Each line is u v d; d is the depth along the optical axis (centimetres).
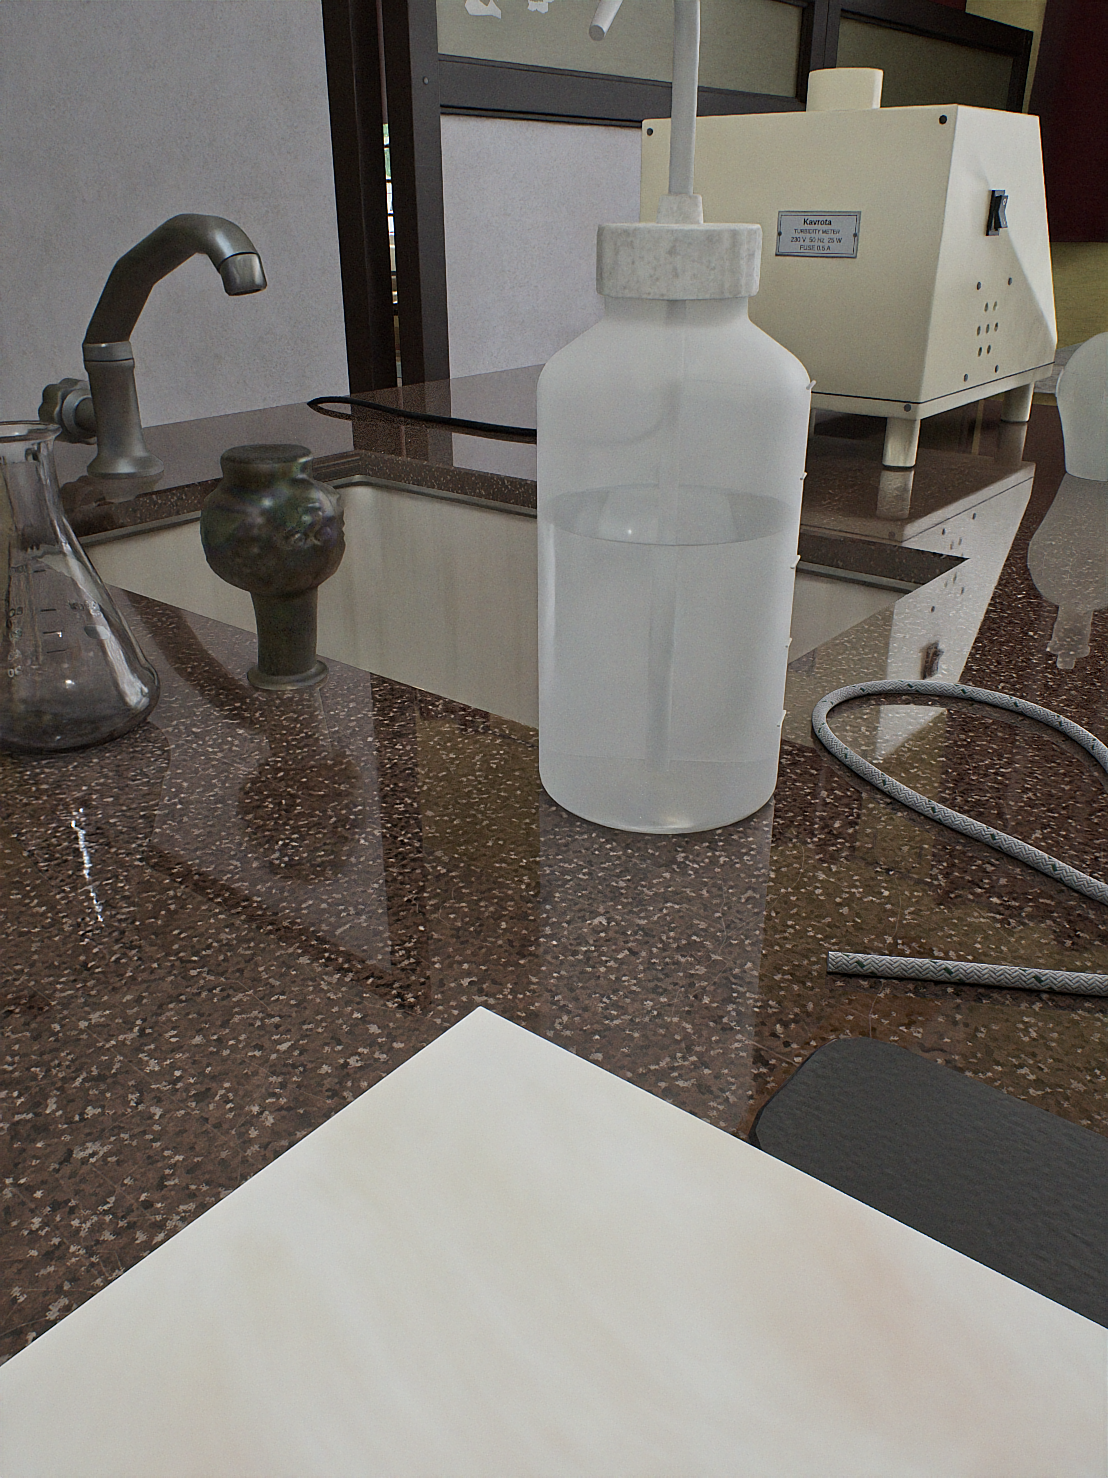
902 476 77.9
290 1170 18.5
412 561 87.3
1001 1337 15.8
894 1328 15.9
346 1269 16.8
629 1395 15.0
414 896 31.1
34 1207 21.5
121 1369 15.4
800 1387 15.1
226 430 93.9
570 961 28.4
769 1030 26.1
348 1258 17.0
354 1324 16.0
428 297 151.5
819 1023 26.3
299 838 33.9
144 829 34.4
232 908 30.6
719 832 34.2
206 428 94.7
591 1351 15.6
